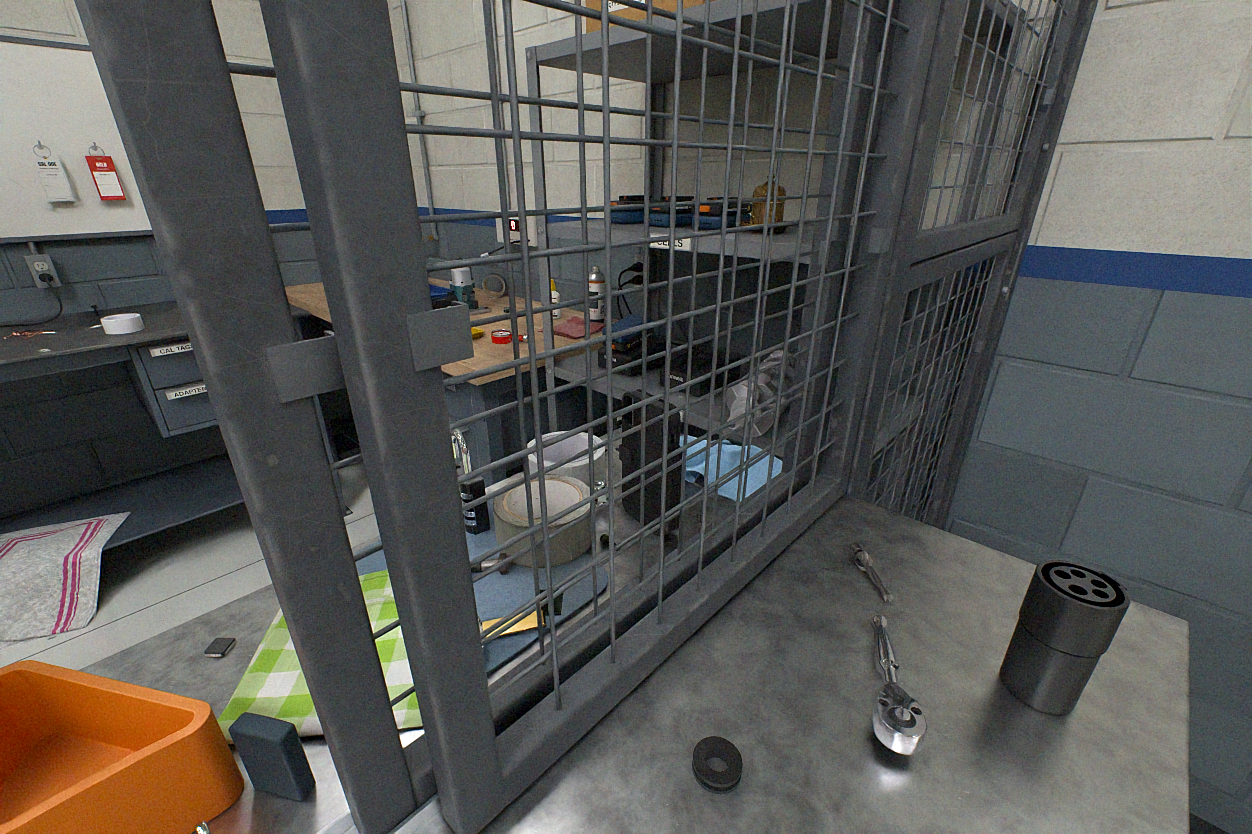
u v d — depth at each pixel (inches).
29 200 73.54
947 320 46.32
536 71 47.48
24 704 13.99
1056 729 14.96
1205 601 40.81
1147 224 36.97
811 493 23.61
